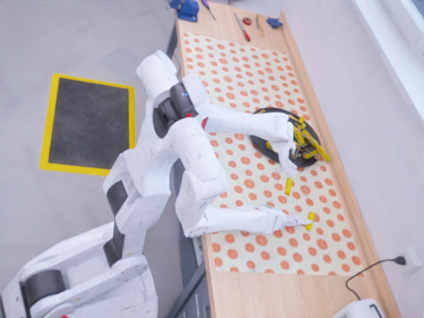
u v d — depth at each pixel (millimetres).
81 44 3704
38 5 3841
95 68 3577
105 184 1701
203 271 1927
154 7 4400
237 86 2506
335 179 2283
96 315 1999
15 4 3752
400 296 1826
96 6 4101
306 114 2550
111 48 3796
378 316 1562
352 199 2153
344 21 2424
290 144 1881
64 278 2137
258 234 1903
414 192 1820
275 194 2081
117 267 1930
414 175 1830
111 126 3231
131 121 3329
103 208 2798
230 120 1717
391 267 1891
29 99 3157
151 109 1450
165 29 4226
